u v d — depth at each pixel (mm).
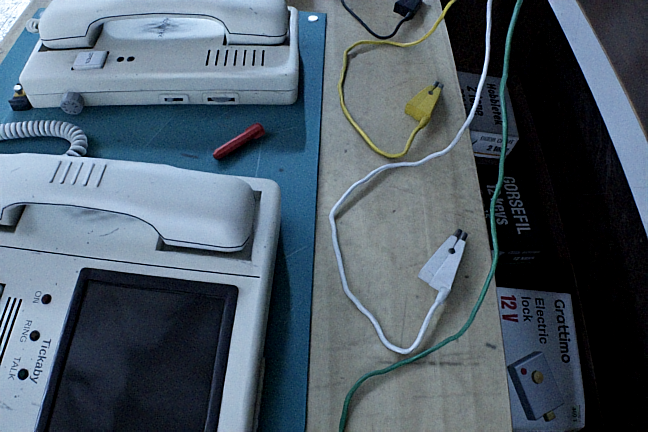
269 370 255
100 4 323
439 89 372
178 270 243
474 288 293
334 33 418
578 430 475
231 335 227
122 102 346
